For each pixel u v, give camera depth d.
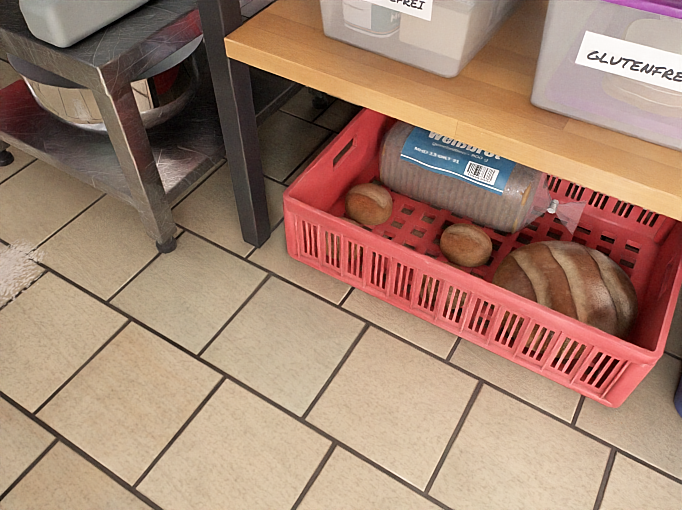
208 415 0.863
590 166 0.585
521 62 0.708
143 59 0.809
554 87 0.644
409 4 0.639
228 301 0.999
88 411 0.866
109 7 0.798
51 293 1.008
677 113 0.602
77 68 0.775
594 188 0.598
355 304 0.996
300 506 0.779
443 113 0.641
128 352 0.932
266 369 0.913
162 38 0.823
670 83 0.551
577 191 1.102
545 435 0.846
